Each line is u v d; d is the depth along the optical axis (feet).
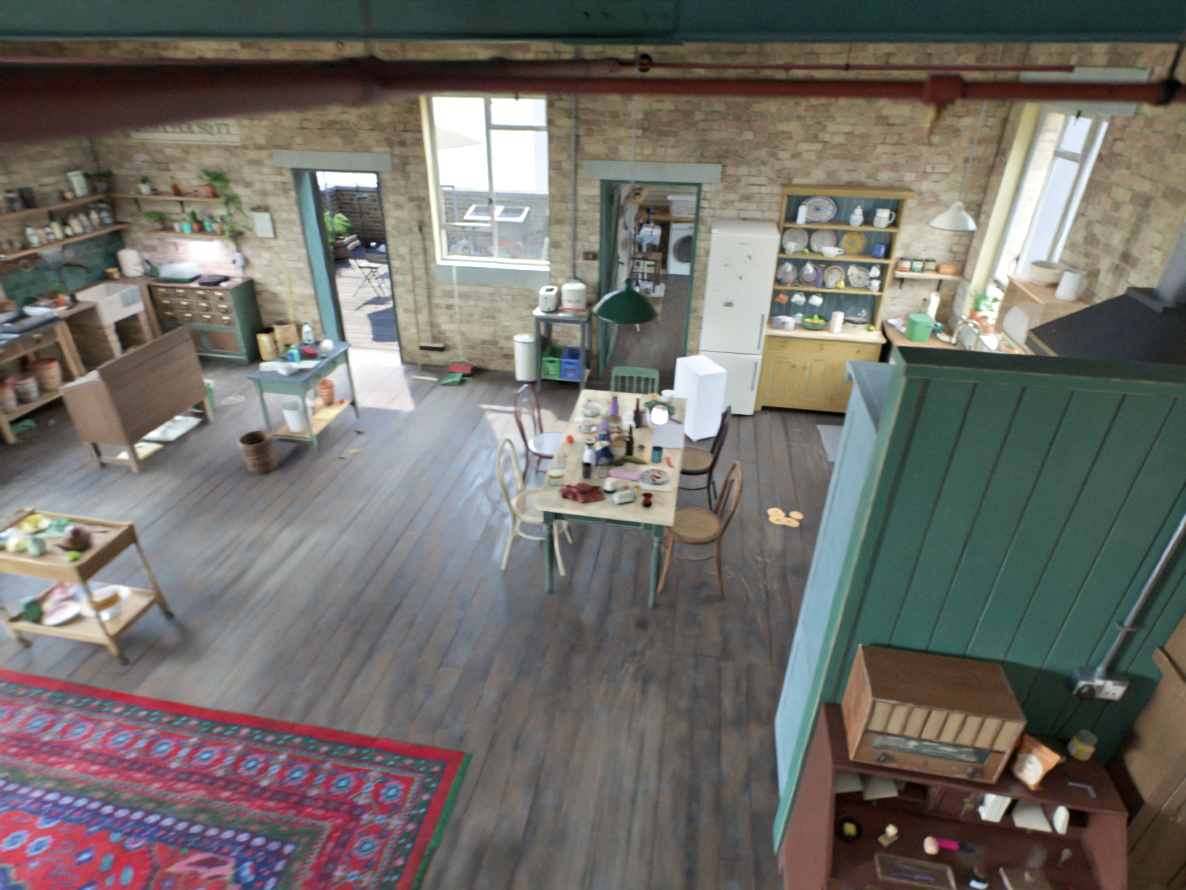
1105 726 7.698
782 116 19.654
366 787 10.918
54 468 19.310
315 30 9.648
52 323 21.313
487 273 23.689
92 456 19.152
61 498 18.012
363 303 32.345
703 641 13.742
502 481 14.661
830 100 19.234
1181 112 11.606
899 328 21.189
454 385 24.338
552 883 9.691
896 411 6.326
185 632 13.865
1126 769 7.601
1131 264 12.562
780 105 19.516
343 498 18.105
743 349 21.127
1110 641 7.132
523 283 23.617
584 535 16.770
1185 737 6.797
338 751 11.482
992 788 7.332
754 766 11.316
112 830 10.284
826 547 9.207
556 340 24.464
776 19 8.555
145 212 25.112
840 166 19.994
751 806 10.709
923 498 6.729
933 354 6.249
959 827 7.900
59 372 22.125
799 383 21.971
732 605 14.652
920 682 7.216
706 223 21.508
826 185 20.218
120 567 15.605
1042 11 8.024
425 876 9.764
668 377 25.062
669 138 20.502
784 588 15.132
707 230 21.597
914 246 20.681
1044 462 6.314
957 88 3.809
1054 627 7.178
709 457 17.125
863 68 13.507
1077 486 6.362
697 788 10.969
